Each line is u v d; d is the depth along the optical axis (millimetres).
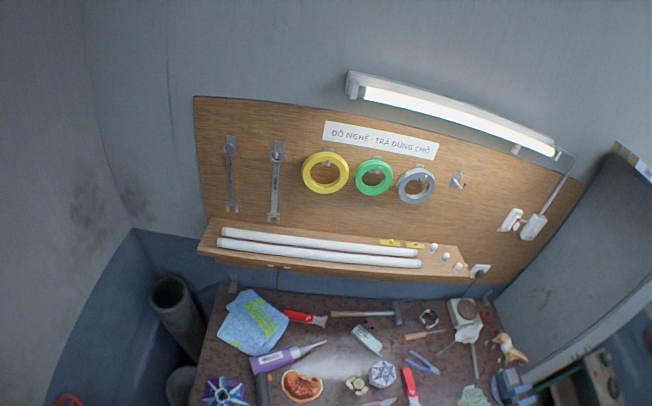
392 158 643
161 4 385
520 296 1009
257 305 920
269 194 711
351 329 943
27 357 267
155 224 807
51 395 304
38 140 336
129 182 689
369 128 591
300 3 423
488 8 402
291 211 752
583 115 536
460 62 494
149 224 807
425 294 1100
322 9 433
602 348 1115
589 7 323
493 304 1128
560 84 490
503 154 626
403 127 588
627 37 329
